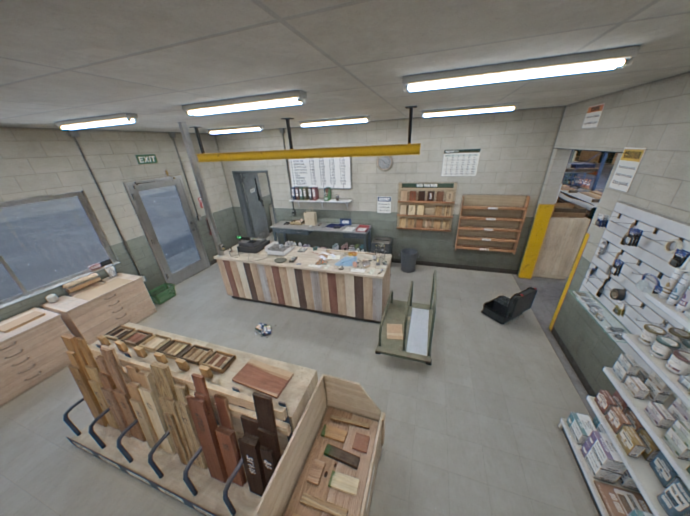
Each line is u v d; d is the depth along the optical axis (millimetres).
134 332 2570
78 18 762
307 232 5644
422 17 863
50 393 2985
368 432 2067
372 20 866
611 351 2411
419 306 3806
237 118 3337
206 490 2005
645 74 1926
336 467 1854
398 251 5666
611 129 2720
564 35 1083
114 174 4110
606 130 2799
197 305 4558
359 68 1407
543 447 2232
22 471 2248
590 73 1803
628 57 1292
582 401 2598
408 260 5181
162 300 4663
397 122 4570
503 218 4558
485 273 5144
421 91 2147
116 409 2275
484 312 3926
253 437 1792
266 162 5762
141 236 4588
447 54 1249
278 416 1643
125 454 2161
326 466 1861
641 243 2172
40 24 785
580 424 2136
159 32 875
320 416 2154
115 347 2446
